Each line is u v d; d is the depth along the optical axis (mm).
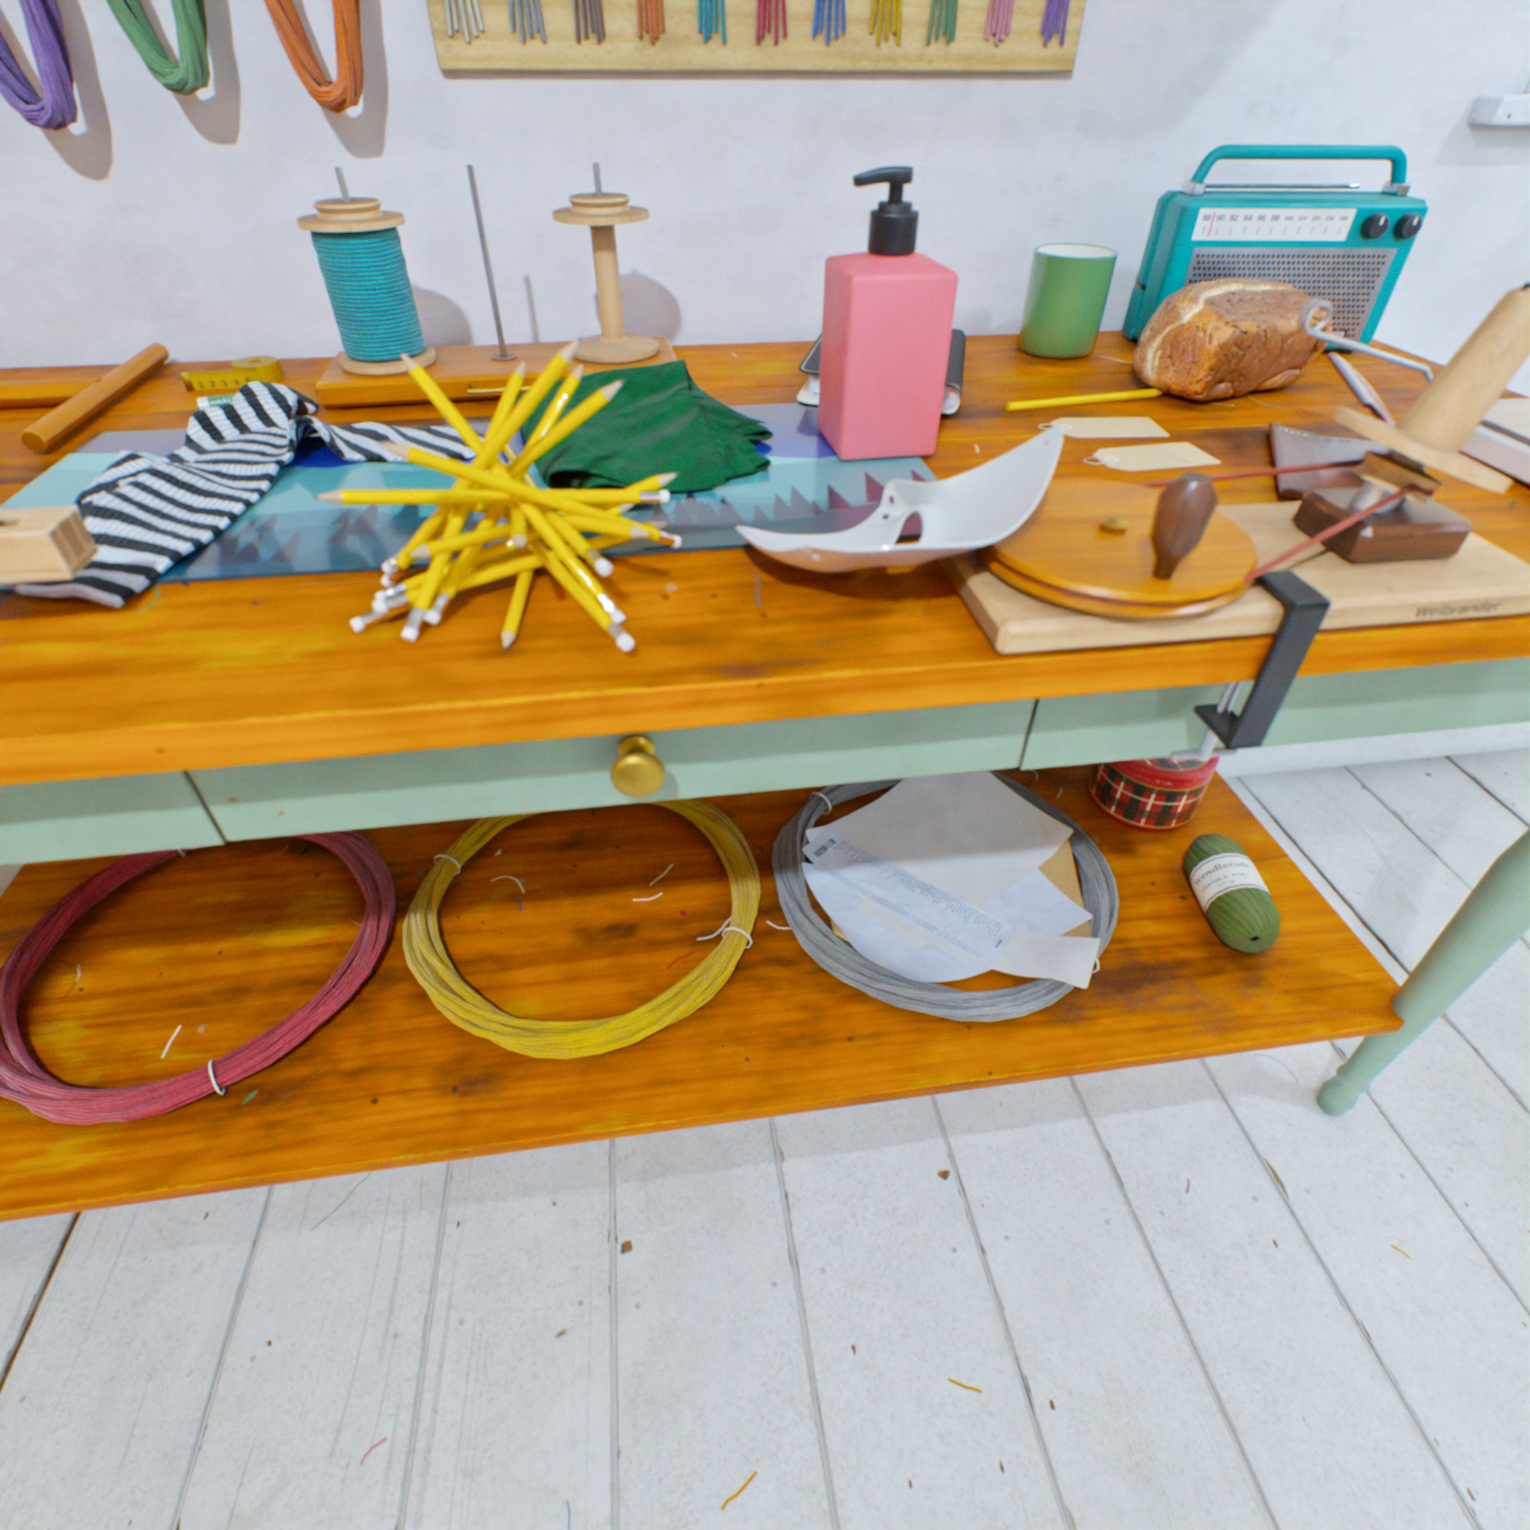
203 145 775
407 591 463
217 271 837
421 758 490
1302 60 853
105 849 500
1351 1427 793
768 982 931
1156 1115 1025
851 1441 783
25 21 669
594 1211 938
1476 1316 863
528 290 885
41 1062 855
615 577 513
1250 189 921
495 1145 793
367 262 698
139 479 555
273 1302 868
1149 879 1050
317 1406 802
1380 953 1211
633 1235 919
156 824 493
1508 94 898
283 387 757
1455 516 483
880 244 580
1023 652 448
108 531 516
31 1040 874
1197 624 450
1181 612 429
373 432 667
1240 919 933
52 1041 873
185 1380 818
